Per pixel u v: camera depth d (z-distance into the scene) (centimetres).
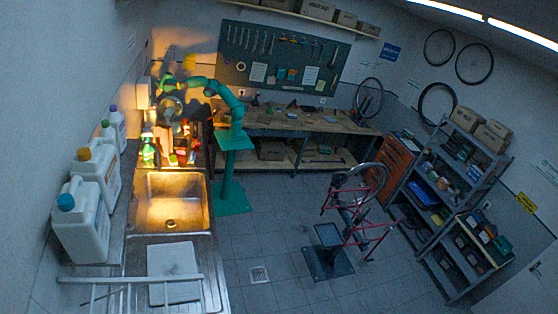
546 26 75.1
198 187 208.4
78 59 75.4
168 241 144.5
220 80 305.0
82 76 81.3
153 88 287.5
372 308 225.6
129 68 161.8
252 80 317.0
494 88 231.1
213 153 301.4
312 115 344.3
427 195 293.7
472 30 208.5
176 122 251.0
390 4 295.1
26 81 45.6
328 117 349.1
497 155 209.4
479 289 237.6
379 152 361.5
